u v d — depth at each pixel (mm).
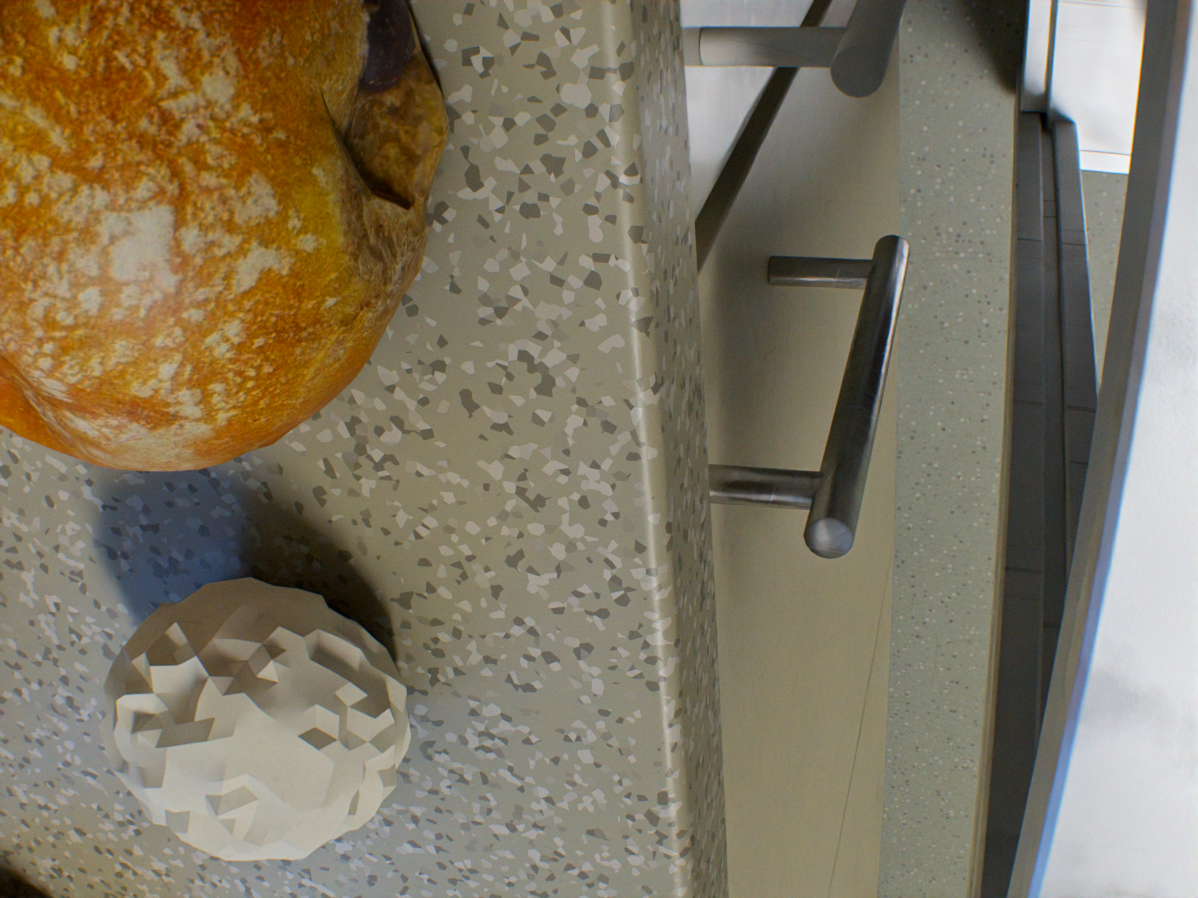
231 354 185
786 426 524
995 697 452
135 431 189
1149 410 169
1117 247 1104
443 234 223
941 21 1049
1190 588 180
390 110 198
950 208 1126
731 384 412
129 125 165
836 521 332
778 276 461
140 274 172
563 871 294
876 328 412
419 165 205
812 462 604
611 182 211
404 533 257
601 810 281
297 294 186
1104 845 207
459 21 203
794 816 637
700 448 265
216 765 236
